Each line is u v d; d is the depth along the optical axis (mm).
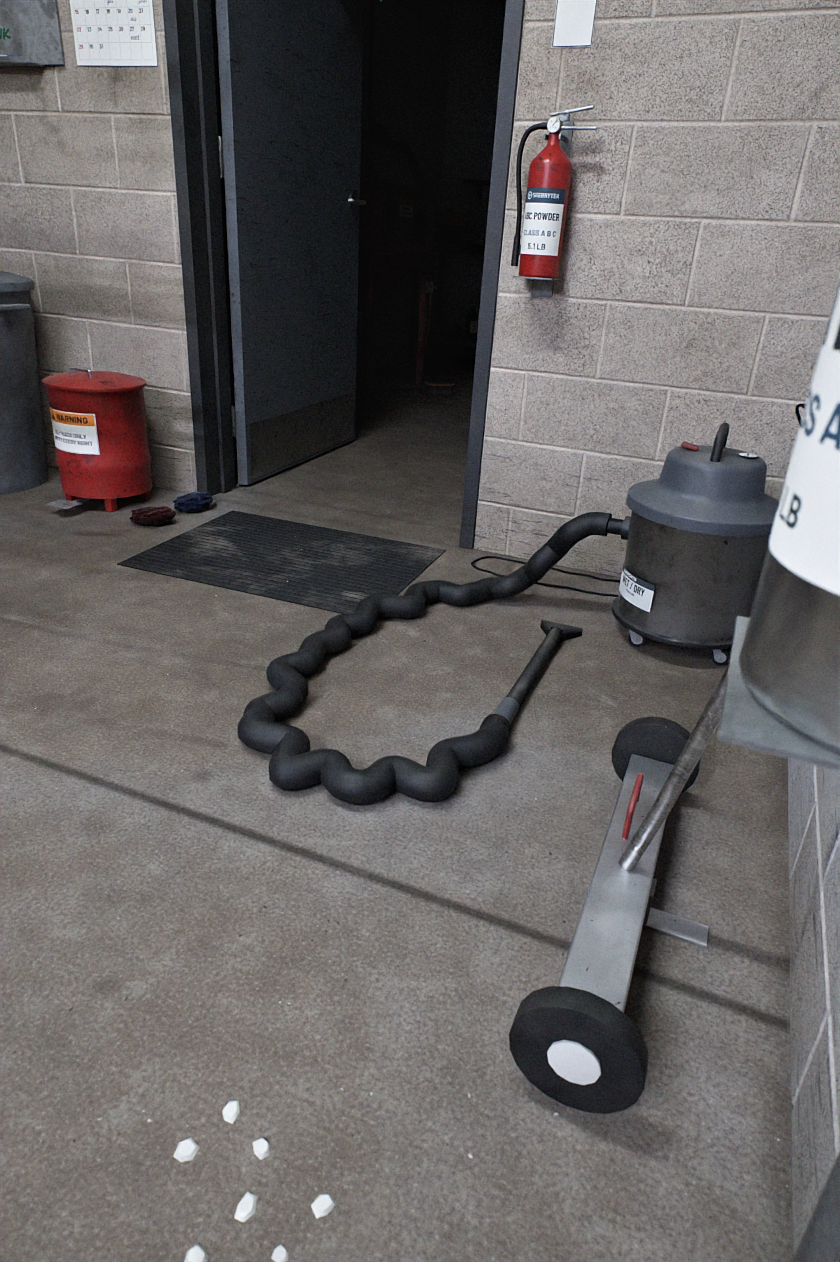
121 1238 783
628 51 1956
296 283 3113
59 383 2547
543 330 2273
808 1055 916
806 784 1327
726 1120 923
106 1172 834
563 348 2271
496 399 2400
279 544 2534
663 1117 921
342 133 3213
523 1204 829
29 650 1821
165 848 1266
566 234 2157
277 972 1066
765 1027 1037
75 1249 773
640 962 1118
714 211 2010
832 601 409
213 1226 795
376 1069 951
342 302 3498
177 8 2327
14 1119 878
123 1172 835
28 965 1056
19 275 2771
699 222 2031
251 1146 865
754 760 1591
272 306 2987
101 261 2748
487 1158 868
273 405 3134
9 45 2564
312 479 3253
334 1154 862
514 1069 962
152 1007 1009
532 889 1232
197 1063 945
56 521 2611
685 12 1887
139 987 1034
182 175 2503
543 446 2401
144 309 2755
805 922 1092
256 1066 946
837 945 898
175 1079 927
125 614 2018
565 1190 844
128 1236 784
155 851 1259
